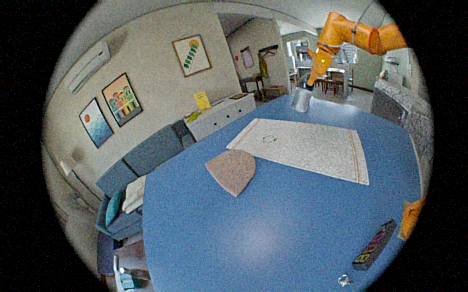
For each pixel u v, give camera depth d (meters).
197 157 0.638
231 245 0.234
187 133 1.493
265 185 0.378
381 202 0.123
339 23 0.107
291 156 0.441
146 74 1.003
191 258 0.205
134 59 0.809
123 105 0.948
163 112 1.336
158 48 0.935
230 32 2.668
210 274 0.159
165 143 1.238
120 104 0.915
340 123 0.494
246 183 0.391
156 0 0.396
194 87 1.454
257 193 0.362
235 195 0.362
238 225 0.284
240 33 2.523
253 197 0.353
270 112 0.848
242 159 0.477
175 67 1.188
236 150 0.543
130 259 0.262
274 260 0.171
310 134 0.508
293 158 0.429
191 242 0.253
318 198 0.268
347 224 0.158
